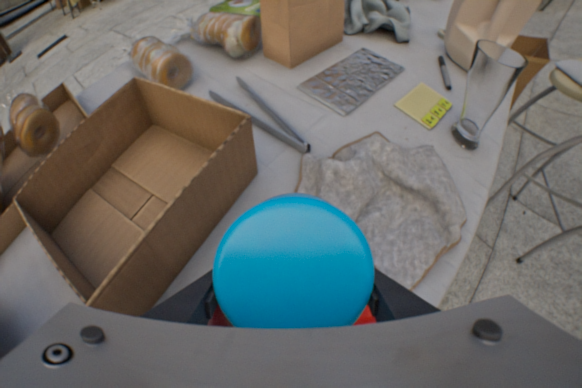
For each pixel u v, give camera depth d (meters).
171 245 0.319
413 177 0.361
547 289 0.854
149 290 0.314
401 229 0.355
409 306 0.087
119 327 0.059
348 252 0.106
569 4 2.567
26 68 2.814
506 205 1.119
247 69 0.600
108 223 0.404
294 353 0.050
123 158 0.477
